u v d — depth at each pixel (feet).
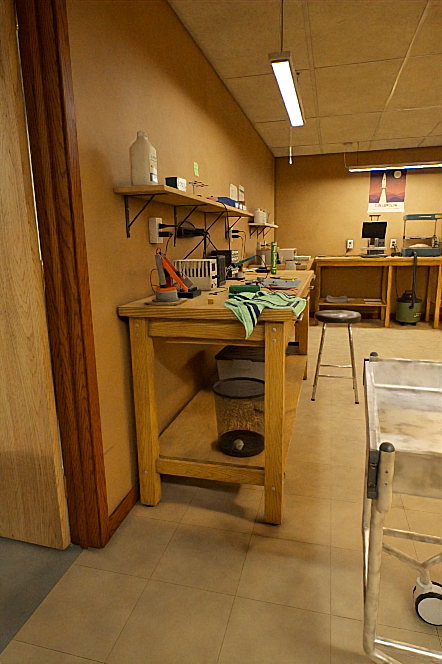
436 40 8.279
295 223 19.955
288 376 9.507
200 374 9.200
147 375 5.628
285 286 7.299
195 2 6.801
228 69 9.480
